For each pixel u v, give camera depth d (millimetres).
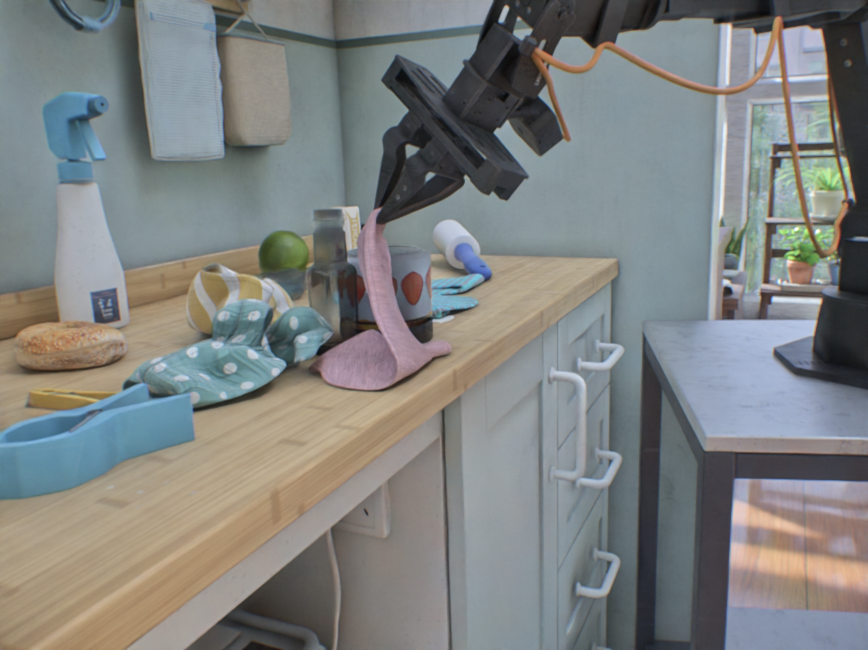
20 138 804
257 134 1065
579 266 1135
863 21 704
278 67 1098
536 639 955
